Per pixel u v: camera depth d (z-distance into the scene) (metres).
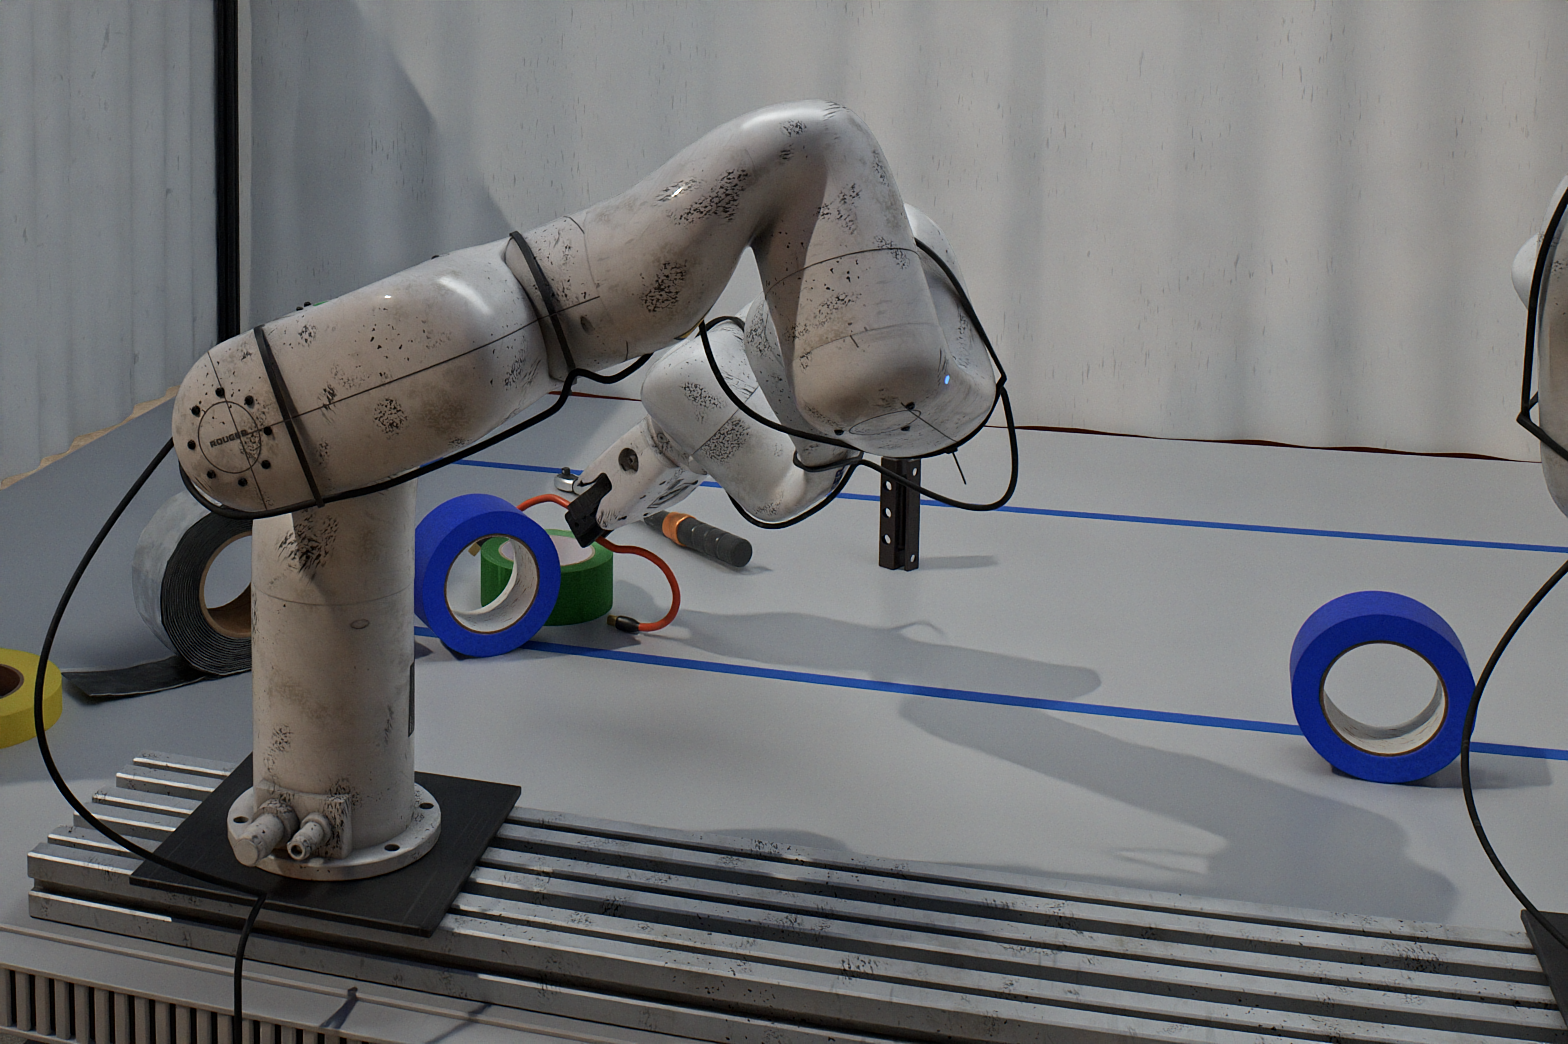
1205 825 1.201
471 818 1.130
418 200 2.371
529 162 2.325
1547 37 1.964
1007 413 1.097
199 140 2.406
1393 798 1.229
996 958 0.980
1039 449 2.065
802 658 1.491
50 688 1.374
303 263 2.428
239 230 2.451
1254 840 1.178
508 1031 0.990
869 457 2.042
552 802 1.249
